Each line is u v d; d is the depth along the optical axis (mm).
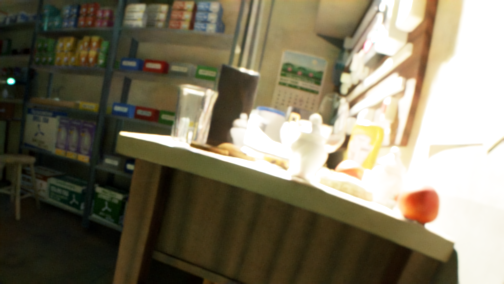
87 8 1818
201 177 434
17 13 2216
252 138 590
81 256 1837
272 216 399
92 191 2177
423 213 251
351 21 1100
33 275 1525
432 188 246
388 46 486
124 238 464
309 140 331
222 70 435
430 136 336
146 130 2160
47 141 2282
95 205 2219
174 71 1681
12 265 1568
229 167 352
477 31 217
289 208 384
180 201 460
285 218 390
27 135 2371
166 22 1633
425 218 252
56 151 2267
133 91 2121
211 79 1594
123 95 2139
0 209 2290
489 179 197
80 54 1980
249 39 1533
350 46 1048
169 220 477
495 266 169
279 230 399
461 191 246
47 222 2232
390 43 469
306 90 1575
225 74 438
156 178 413
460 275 218
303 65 1538
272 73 1645
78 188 2255
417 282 277
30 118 2310
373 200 360
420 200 251
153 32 1680
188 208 457
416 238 261
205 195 439
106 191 2139
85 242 2037
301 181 320
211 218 443
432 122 336
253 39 1524
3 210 2282
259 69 1643
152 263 1939
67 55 1988
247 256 431
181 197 457
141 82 2072
